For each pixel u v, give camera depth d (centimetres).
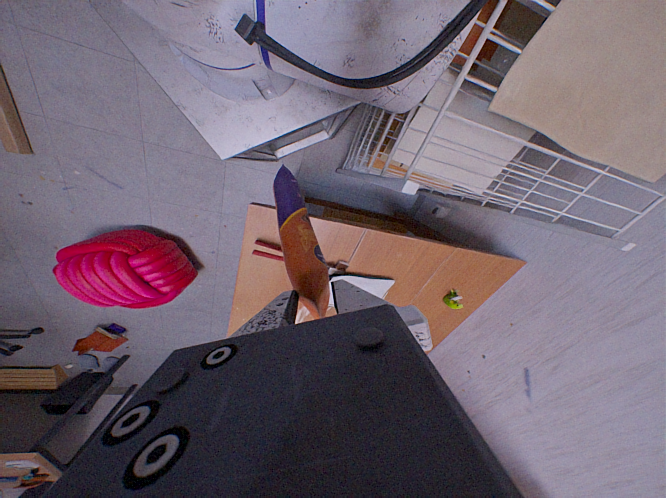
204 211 115.7
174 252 109.2
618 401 37.8
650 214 40.4
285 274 52.0
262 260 49.0
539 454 45.3
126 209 111.1
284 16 18.3
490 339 61.8
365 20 18.1
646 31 23.6
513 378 53.7
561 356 46.5
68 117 87.4
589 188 50.2
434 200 107.5
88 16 72.6
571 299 47.6
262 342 5.3
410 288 59.3
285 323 9.8
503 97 25.9
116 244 92.3
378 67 21.4
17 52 75.8
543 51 23.7
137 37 33.8
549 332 49.6
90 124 89.4
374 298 9.6
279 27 19.1
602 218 46.6
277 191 17.8
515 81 25.1
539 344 50.7
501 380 56.1
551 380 46.9
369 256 51.3
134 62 80.1
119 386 208.5
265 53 21.8
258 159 70.1
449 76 42.8
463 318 70.1
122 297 98.5
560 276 50.6
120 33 33.4
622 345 39.1
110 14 32.2
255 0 17.5
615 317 40.8
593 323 43.3
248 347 5.3
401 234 50.1
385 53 20.2
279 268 50.8
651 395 34.9
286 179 18.6
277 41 20.3
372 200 121.3
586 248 47.7
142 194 107.5
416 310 7.7
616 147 30.9
